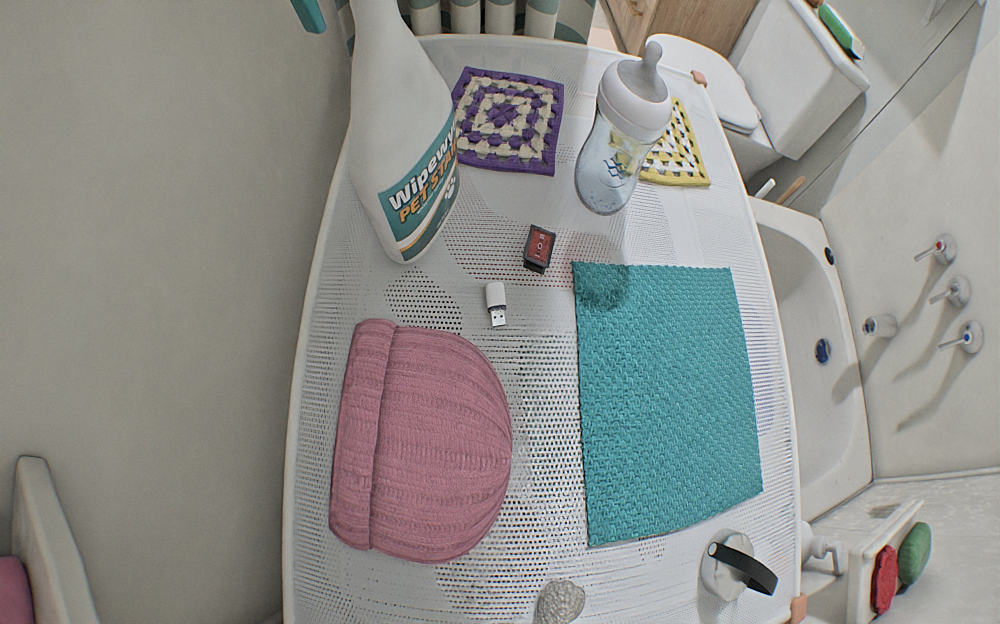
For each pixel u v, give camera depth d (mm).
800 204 822
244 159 269
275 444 340
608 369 271
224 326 256
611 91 214
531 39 421
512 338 282
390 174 198
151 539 133
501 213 319
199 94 186
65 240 80
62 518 51
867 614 136
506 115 357
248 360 296
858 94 480
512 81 378
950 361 271
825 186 696
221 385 248
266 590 270
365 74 154
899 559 144
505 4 416
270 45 274
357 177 197
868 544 164
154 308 164
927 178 318
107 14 76
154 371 162
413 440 232
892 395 440
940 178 280
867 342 542
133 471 129
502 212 320
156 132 147
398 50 153
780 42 653
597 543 227
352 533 206
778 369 282
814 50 527
